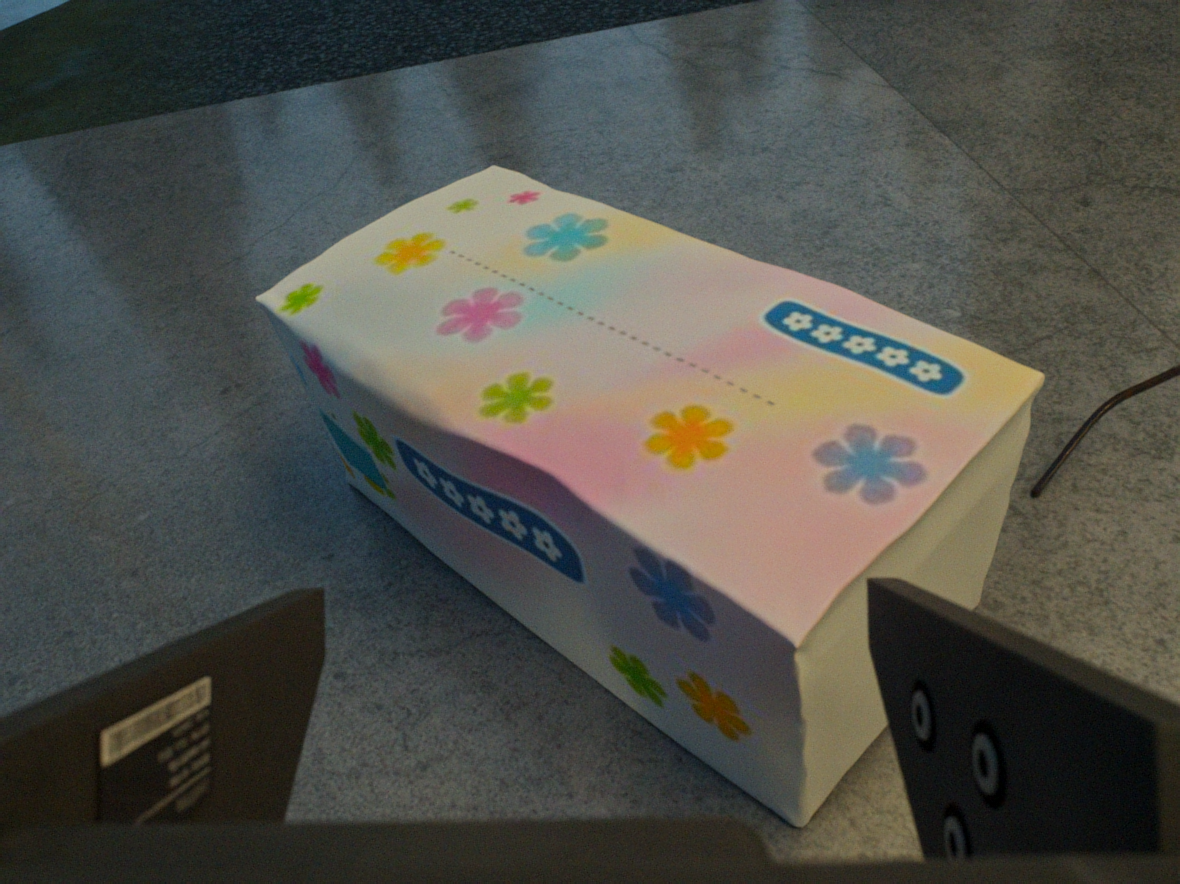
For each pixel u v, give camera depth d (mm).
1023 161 481
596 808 257
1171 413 340
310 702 130
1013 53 576
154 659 91
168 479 379
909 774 117
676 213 484
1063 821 76
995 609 289
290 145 603
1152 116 499
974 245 432
